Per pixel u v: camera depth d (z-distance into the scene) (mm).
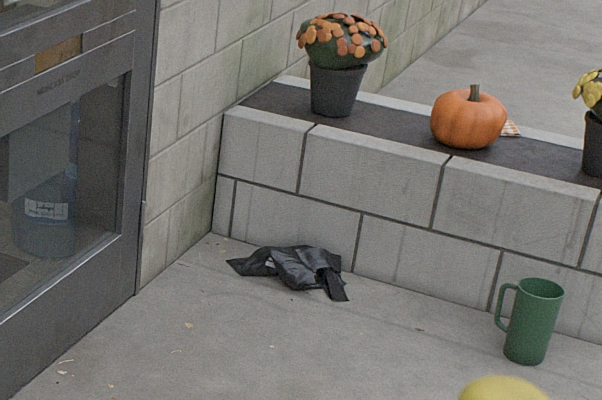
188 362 2980
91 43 2636
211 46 3247
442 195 3205
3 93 2376
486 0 6344
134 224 3129
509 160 3229
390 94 4910
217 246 3573
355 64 3364
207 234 3645
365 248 3395
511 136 3396
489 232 3178
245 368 2967
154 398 2830
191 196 3441
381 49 3366
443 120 3246
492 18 6053
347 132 3355
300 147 3372
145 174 3093
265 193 3494
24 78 2429
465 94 3290
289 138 3378
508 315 3248
